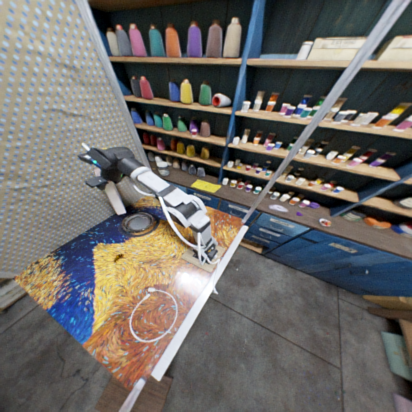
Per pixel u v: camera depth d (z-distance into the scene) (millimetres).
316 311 1179
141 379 375
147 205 895
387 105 522
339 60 418
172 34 574
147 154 1314
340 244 826
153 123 999
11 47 315
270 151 741
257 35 473
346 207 792
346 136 641
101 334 448
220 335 1044
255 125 769
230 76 651
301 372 927
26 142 408
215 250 582
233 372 915
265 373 918
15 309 1104
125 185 783
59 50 369
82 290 535
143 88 765
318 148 682
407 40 357
